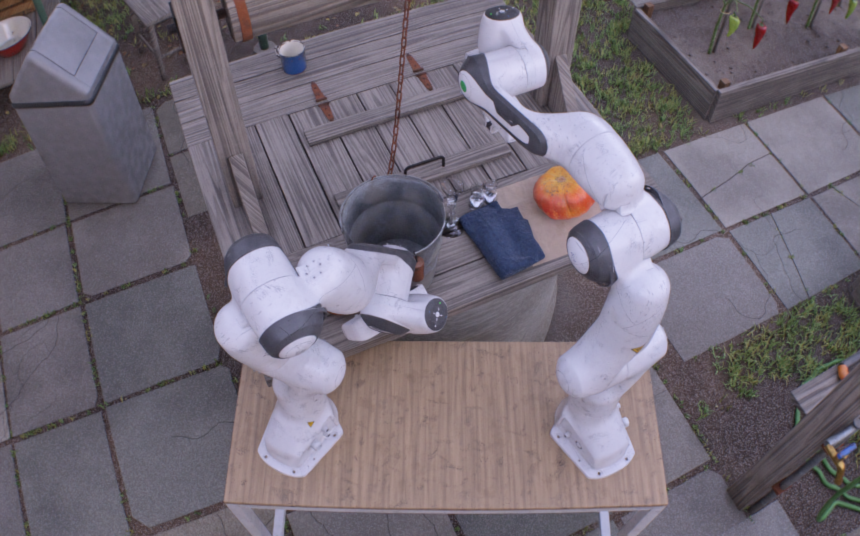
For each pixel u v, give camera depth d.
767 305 2.789
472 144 2.181
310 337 1.157
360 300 1.290
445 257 1.950
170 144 3.291
